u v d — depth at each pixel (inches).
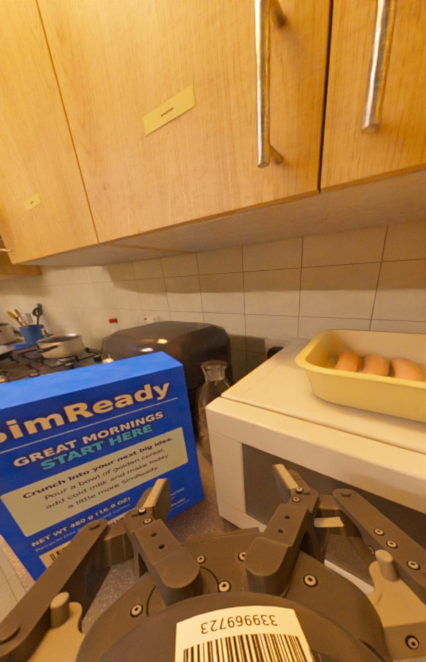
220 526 12.80
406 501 6.62
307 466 8.17
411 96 7.01
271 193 10.05
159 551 3.42
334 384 9.05
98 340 48.10
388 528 3.57
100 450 9.93
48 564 10.19
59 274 47.06
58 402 8.53
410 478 6.32
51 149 16.96
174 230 14.79
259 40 7.18
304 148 8.87
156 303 34.06
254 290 24.72
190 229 14.75
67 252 21.72
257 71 7.49
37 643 2.68
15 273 47.49
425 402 7.68
